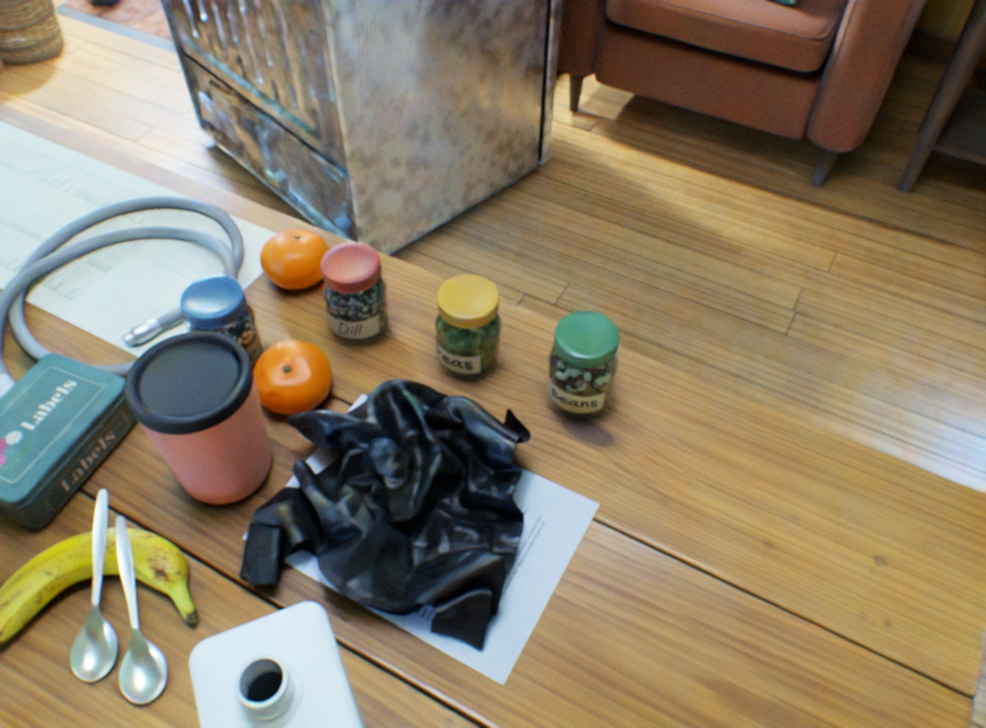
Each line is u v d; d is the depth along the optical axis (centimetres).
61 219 91.2
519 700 57.4
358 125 161.8
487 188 203.1
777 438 72.1
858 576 63.7
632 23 201.0
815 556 64.8
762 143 227.1
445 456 64.9
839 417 165.4
